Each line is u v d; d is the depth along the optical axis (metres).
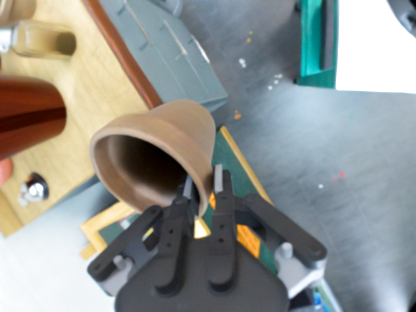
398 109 0.945
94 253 0.770
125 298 0.099
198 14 1.100
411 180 1.009
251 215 0.138
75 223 0.831
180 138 0.156
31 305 0.574
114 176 0.220
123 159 0.223
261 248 0.856
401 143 0.981
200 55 1.005
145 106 0.390
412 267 1.122
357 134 1.039
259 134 1.192
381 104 0.965
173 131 0.156
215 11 1.071
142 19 0.615
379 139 1.011
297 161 1.172
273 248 0.125
